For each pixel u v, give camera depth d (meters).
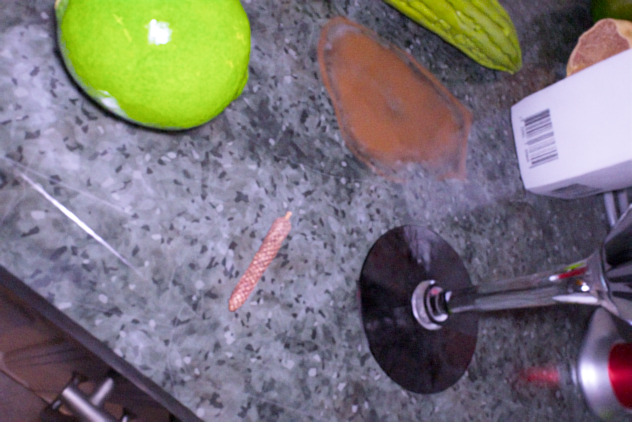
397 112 0.282
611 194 0.390
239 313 0.200
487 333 0.279
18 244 0.171
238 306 0.195
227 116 0.219
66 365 0.485
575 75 0.313
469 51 0.318
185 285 0.190
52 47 0.184
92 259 0.177
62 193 0.174
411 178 0.275
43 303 0.181
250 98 0.228
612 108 0.292
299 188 0.231
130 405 0.461
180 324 0.188
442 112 0.301
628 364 0.303
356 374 0.224
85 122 0.184
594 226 0.375
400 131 0.276
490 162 0.320
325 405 0.211
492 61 0.328
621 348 0.313
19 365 0.671
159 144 0.198
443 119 0.300
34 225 0.171
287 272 0.217
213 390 0.194
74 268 0.176
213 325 0.193
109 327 0.181
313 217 0.232
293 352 0.209
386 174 0.265
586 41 0.385
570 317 0.328
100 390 0.268
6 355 0.743
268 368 0.201
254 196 0.217
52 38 0.185
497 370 0.276
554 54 0.407
